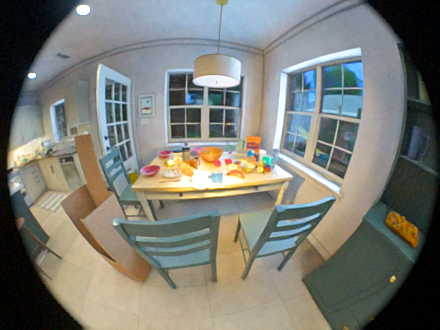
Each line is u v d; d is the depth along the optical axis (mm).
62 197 1096
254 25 1007
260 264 926
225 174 1112
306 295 529
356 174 659
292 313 413
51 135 1073
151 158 2103
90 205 571
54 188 1126
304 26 706
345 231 686
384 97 312
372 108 443
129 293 474
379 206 366
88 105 1329
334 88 863
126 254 542
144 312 372
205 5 660
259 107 2193
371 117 471
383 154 411
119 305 330
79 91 990
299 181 1390
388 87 249
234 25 1057
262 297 609
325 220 946
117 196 992
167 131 2131
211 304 564
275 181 1078
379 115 398
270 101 1884
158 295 554
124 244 551
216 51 1612
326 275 467
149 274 714
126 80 1315
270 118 1955
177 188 882
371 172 518
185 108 2060
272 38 1241
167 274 600
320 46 695
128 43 1068
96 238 350
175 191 930
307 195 1245
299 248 1038
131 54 1253
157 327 289
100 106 875
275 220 452
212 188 949
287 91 1604
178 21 900
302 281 671
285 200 1659
